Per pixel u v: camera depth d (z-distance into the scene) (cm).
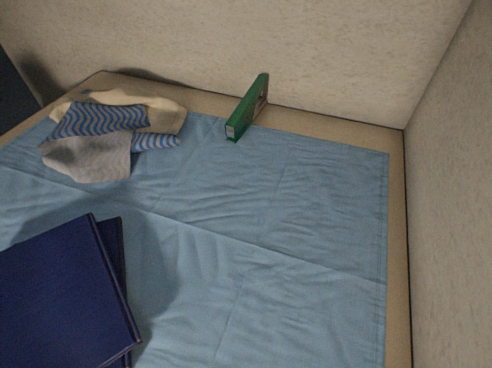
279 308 31.6
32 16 64.8
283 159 48.2
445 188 31.6
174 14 53.3
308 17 46.2
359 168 47.0
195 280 33.6
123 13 56.7
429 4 39.9
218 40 54.1
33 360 26.0
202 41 55.4
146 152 48.8
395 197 43.0
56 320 28.3
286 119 56.3
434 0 39.4
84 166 44.4
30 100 190.1
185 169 46.2
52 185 43.4
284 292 32.8
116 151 46.8
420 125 45.7
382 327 30.5
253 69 56.1
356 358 28.5
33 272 31.7
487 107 27.4
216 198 42.2
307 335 29.8
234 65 56.8
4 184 43.4
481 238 23.1
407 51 45.0
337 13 44.4
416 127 47.5
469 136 29.4
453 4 39.1
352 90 52.5
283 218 39.9
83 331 27.7
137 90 58.7
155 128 53.1
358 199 42.5
